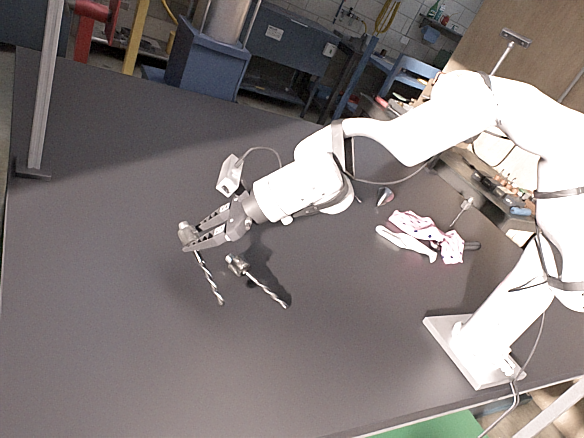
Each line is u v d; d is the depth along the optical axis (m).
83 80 1.281
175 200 0.978
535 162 2.573
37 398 0.520
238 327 0.748
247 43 4.204
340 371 0.765
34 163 0.841
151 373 0.609
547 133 0.648
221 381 0.647
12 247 0.685
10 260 0.663
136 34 1.827
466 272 1.316
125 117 1.202
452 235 1.380
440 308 1.081
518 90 0.732
